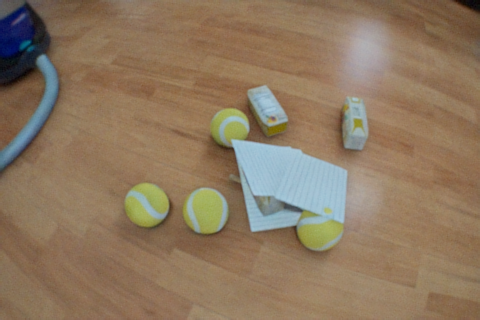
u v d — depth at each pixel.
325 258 0.424
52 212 0.466
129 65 0.705
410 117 0.590
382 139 0.554
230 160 0.529
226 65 0.688
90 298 0.382
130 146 0.551
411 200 0.475
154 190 0.427
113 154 0.541
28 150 0.552
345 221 0.458
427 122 0.583
